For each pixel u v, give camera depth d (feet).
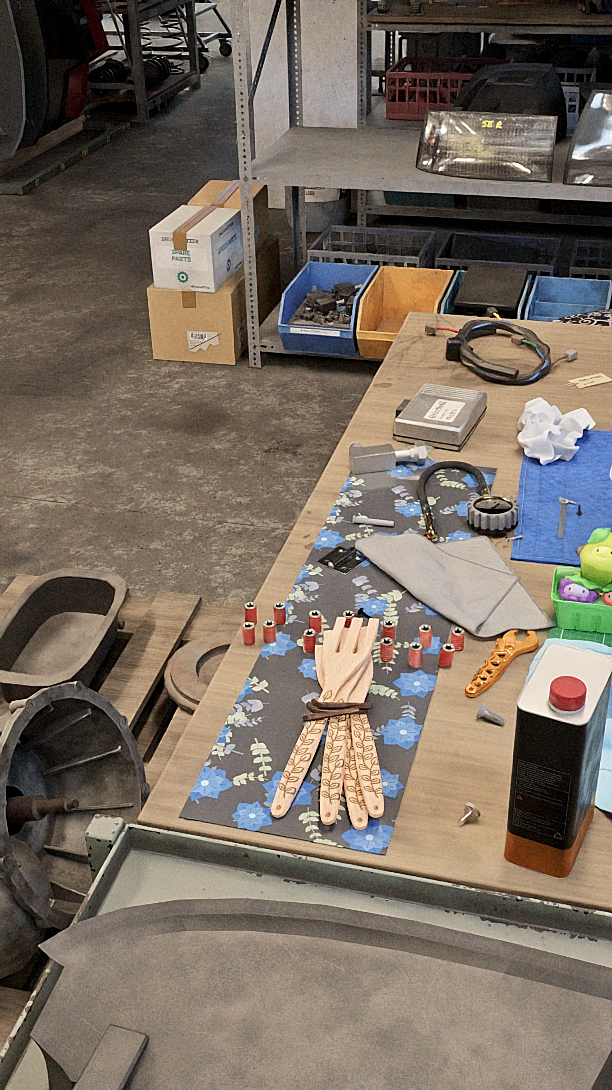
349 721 4.412
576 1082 2.493
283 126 18.261
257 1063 2.586
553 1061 2.533
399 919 2.781
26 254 17.375
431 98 17.465
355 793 4.072
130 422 12.630
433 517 5.694
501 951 2.717
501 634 4.905
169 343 13.872
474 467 5.990
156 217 18.737
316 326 13.068
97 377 13.631
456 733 4.400
